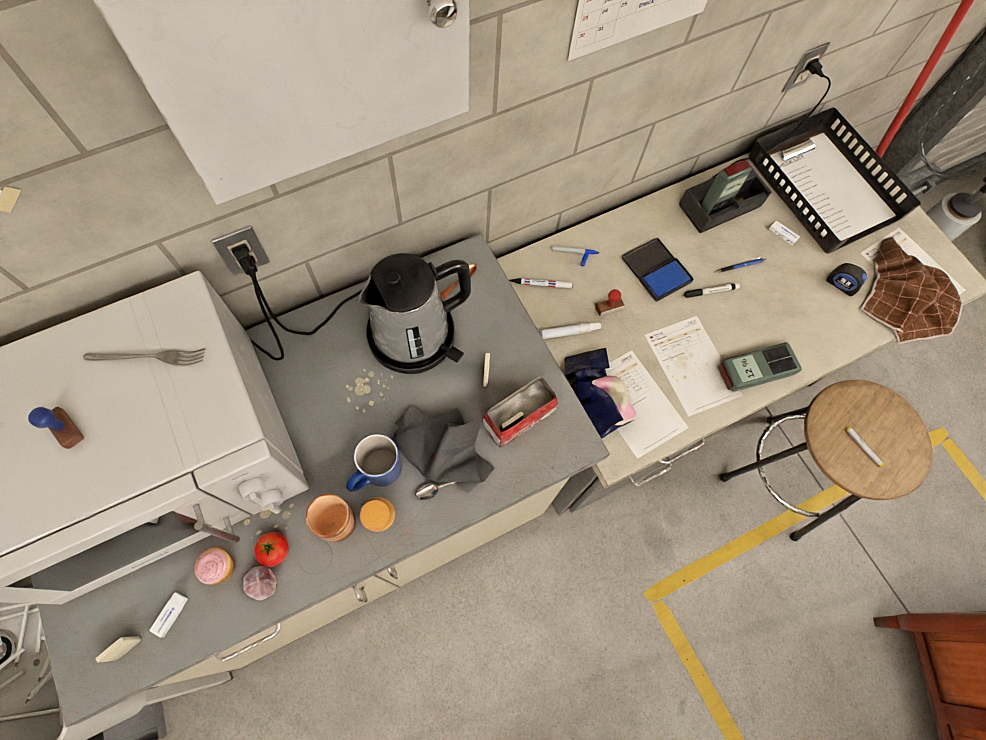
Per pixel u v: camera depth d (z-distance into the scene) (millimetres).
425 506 1172
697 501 2082
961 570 2013
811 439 1650
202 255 1080
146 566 1125
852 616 1956
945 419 2202
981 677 1539
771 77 1433
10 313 993
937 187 2575
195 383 969
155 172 889
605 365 1379
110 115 785
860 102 1770
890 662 1909
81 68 720
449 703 1850
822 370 1438
